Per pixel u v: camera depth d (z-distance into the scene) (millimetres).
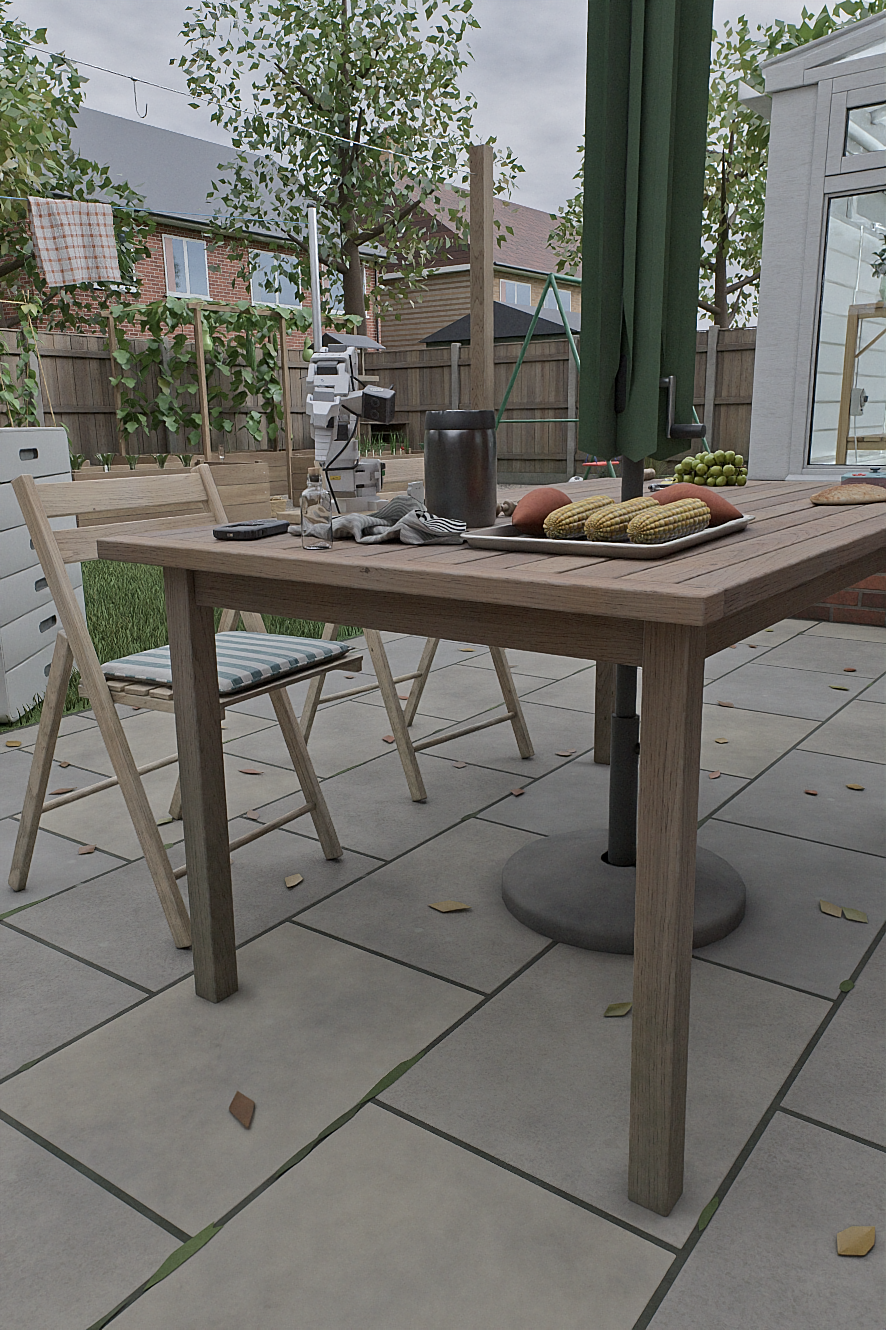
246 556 1267
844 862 2093
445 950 1767
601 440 1717
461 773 2640
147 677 1754
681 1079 1167
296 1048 1502
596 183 1699
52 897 1992
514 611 1155
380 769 2679
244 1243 1156
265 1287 1099
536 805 2416
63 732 3044
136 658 1841
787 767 2653
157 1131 1337
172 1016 1589
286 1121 1349
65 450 3653
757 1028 1537
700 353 11954
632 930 1745
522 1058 1470
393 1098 1389
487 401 4859
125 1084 1431
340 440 1566
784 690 3383
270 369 12955
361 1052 1490
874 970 1693
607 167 1615
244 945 1798
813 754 2751
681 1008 1140
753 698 3294
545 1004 1603
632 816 1907
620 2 1579
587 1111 1359
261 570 1257
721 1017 1564
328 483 1574
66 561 1785
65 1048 1515
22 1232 1181
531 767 2677
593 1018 1565
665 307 1674
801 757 2728
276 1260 1133
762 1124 1335
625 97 1616
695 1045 1497
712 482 2276
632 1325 1049
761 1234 1161
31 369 10269
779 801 2423
